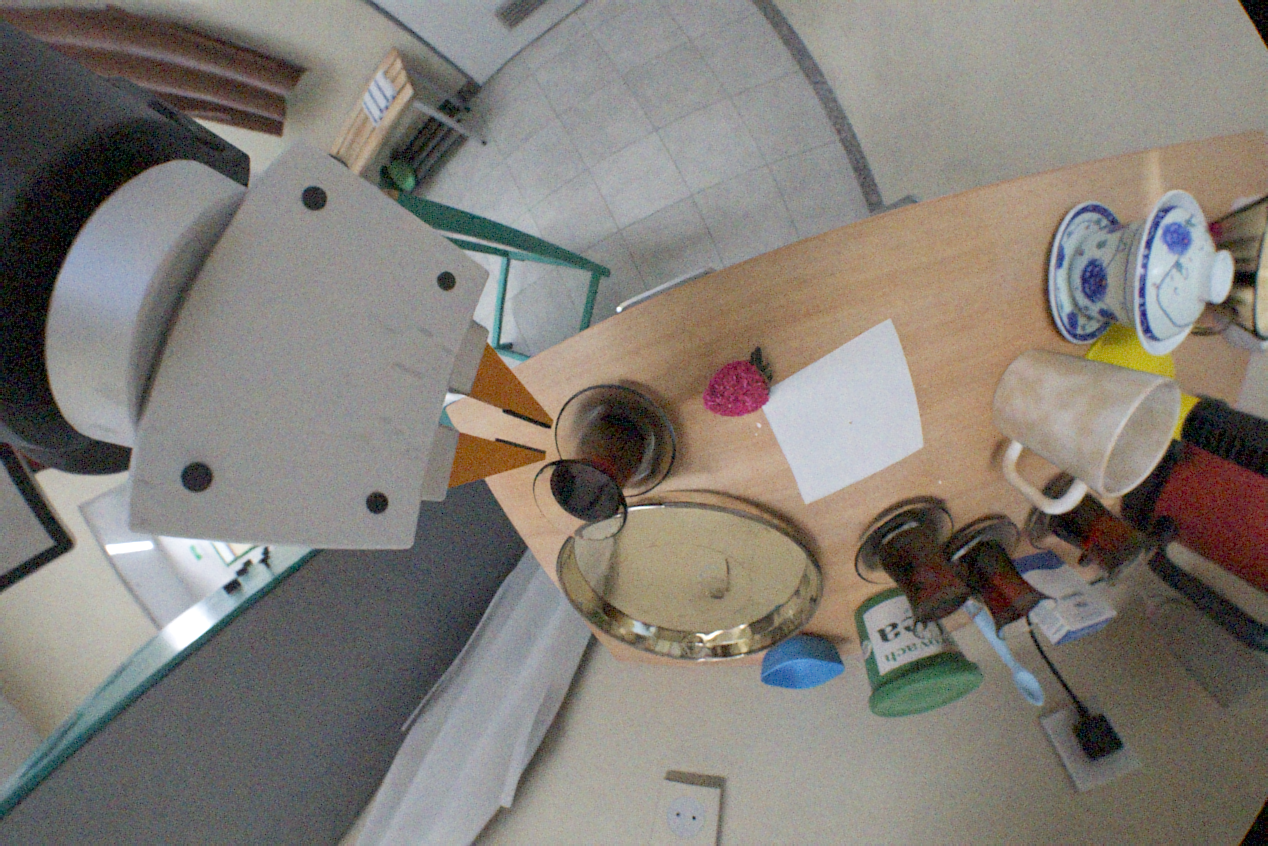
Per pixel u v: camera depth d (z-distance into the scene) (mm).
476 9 419
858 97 349
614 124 740
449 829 160
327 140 619
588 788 233
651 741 278
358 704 307
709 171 725
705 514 238
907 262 111
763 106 557
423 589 529
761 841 113
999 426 106
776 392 178
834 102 432
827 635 250
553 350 228
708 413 205
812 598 218
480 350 103
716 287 168
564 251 610
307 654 281
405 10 328
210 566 2345
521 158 890
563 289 1080
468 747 292
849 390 157
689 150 712
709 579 268
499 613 596
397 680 390
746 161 668
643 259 934
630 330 201
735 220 770
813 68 402
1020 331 83
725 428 204
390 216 54
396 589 477
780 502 210
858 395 155
